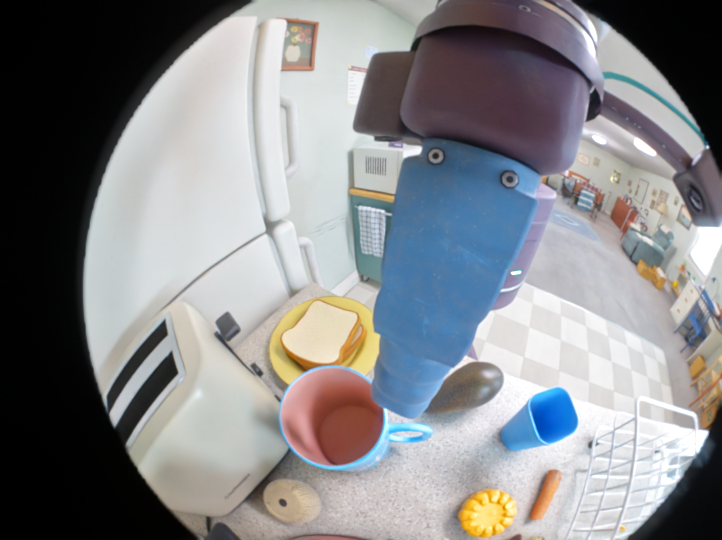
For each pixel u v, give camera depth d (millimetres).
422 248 65
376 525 146
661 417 741
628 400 988
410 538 134
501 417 264
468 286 65
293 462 193
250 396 147
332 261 1455
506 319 1623
